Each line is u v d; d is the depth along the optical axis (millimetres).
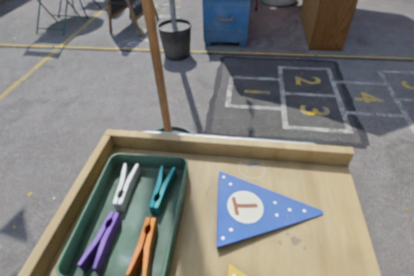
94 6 3791
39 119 1996
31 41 3009
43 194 1509
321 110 1953
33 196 1501
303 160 475
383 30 2888
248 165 478
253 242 378
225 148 484
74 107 2088
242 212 400
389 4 3436
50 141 1820
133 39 2943
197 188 447
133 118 1965
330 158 463
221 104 2048
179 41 2423
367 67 2357
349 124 1832
